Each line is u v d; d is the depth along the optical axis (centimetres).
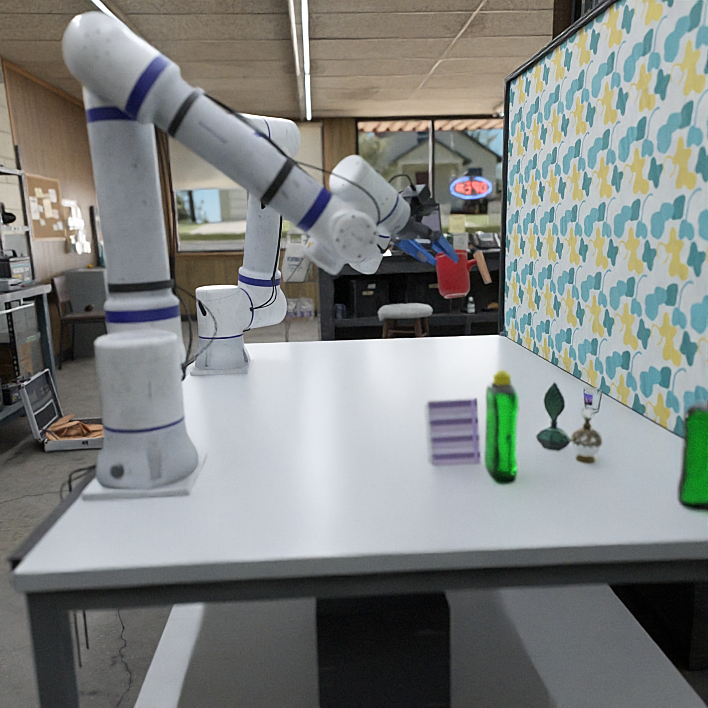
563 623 160.2
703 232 136.6
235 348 226.9
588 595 171.8
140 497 122.3
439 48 527.4
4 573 236.7
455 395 188.8
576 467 131.5
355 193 141.4
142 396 120.9
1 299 352.4
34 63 547.0
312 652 151.6
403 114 833.7
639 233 163.2
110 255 134.4
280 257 868.7
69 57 114.1
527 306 252.2
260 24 454.2
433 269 496.6
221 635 158.9
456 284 167.5
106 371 120.6
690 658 176.1
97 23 112.4
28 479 326.0
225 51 518.5
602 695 136.2
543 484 123.4
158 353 121.3
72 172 666.0
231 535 106.2
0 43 489.1
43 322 416.7
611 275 179.3
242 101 722.3
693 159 139.4
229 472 133.7
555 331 223.2
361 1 412.8
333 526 108.3
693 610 173.3
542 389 193.0
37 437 362.6
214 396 195.0
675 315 148.1
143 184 132.4
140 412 121.3
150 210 134.1
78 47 112.4
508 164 271.0
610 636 155.0
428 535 104.4
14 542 260.0
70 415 398.7
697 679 173.8
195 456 130.9
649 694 136.3
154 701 137.7
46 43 490.1
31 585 97.3
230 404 185.6
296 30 450.6
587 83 191.3
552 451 141.0
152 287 136.0
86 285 630.1
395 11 434.1
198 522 111.3
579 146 198.2
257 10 425.2
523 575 102.2
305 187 126.3
